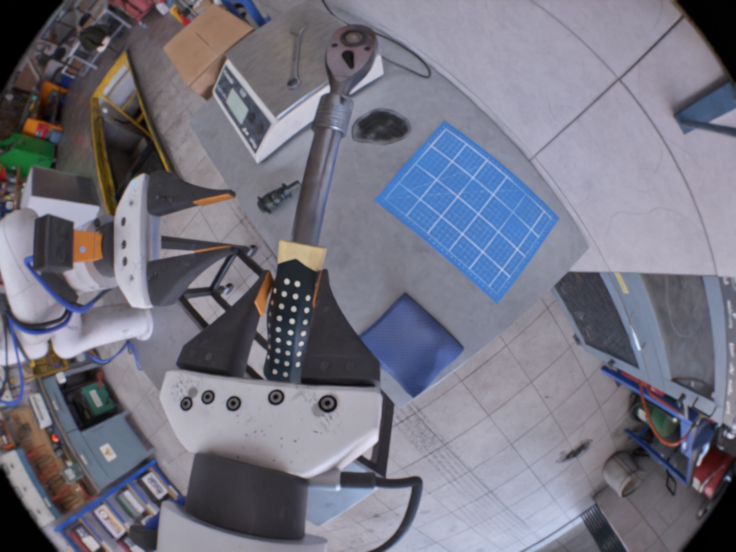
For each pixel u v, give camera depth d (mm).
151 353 611
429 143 493
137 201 177
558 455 1268
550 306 1264
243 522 66
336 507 558
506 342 1302
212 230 1485
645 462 1006
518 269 481
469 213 489
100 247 168
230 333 146
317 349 139
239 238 1461
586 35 153
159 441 1662
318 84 420
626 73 146
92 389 1481
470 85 443
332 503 558
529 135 414
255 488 78
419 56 490
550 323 1267
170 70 1532
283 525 74
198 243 954
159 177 180
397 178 503
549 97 298
